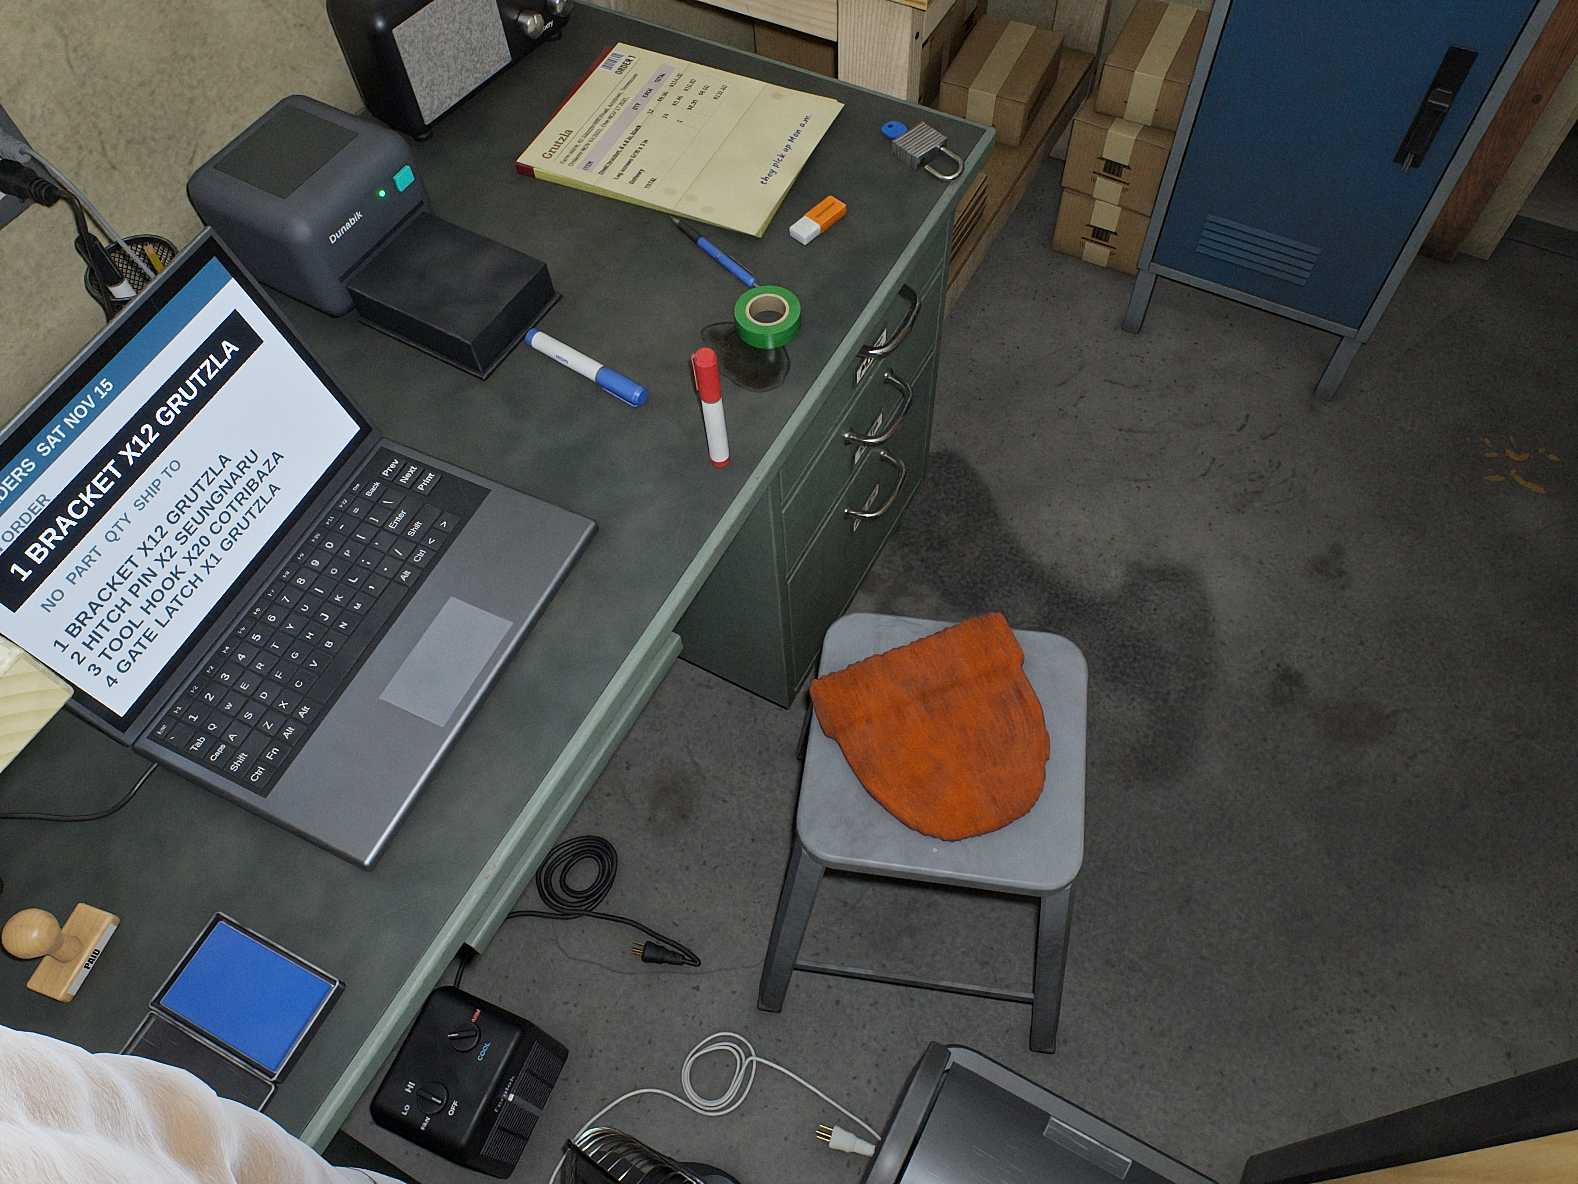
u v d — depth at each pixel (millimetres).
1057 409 1988
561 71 1311
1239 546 1834
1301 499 1875
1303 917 1538
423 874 842
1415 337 2039
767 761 1680
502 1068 1263
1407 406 1963
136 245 1131
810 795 1125
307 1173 377
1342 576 1800
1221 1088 1436
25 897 845
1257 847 1588
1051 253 2178
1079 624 1774
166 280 843
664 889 1590
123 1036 793
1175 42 1896
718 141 1221
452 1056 1270
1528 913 1529
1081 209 2075
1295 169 1669
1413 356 2018
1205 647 1746
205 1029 779
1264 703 1696
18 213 962
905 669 1159
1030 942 1535
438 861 847
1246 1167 1339
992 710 1142
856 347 1104
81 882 849
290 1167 363
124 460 840
